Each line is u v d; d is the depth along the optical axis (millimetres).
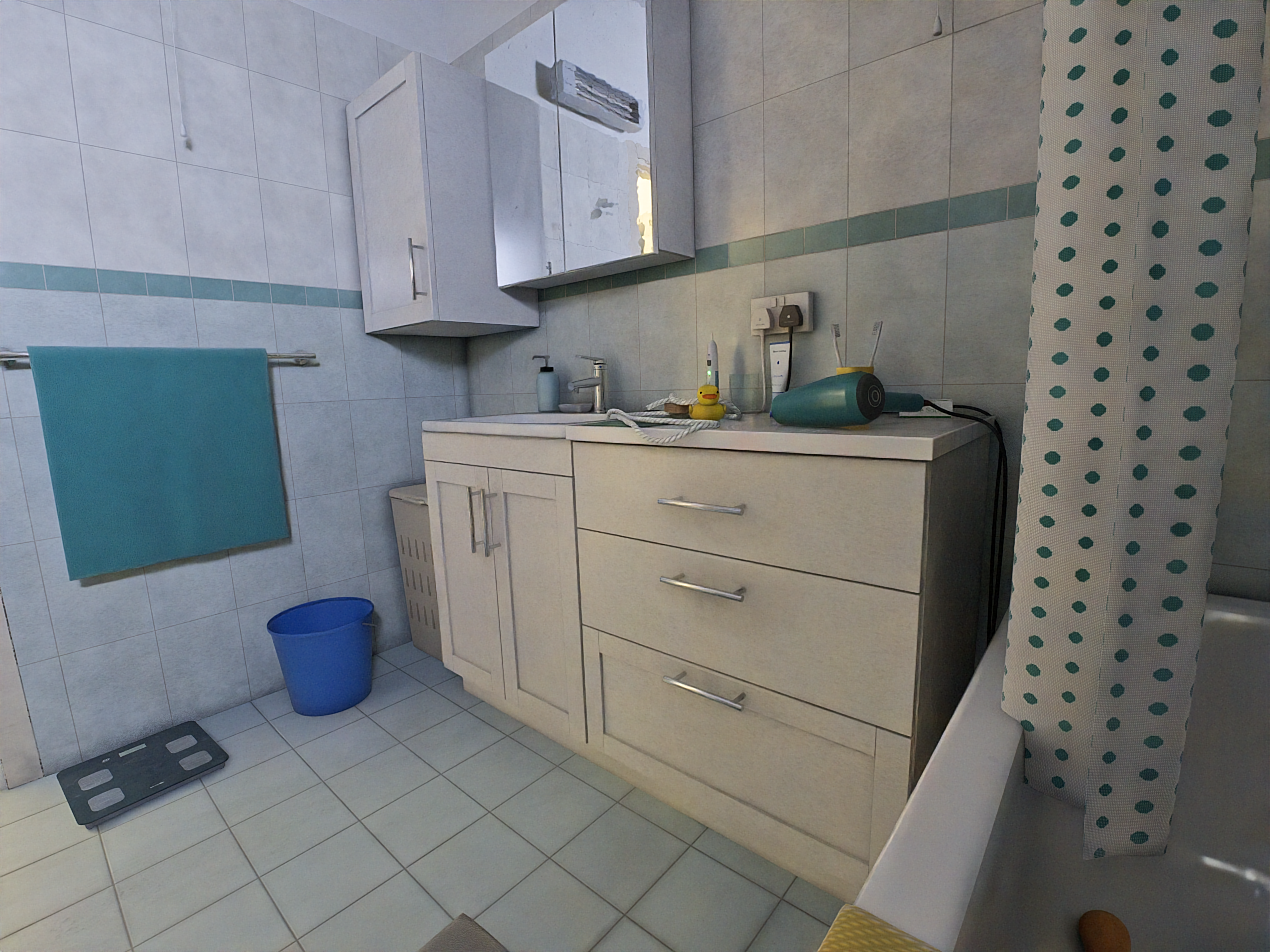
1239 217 418
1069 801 571
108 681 1464
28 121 1269
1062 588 557
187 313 1539
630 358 1675
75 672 1412
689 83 1413
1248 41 399
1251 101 405
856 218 1211
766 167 1325
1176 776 488
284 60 1660
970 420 985
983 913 437
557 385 1824
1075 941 759
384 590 2033
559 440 1228
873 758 871
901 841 453
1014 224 1031
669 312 1562
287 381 1744
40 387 1267
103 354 1347
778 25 1257
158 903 1019
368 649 1725
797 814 975
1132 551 468
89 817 1204
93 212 1373
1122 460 459
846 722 884
